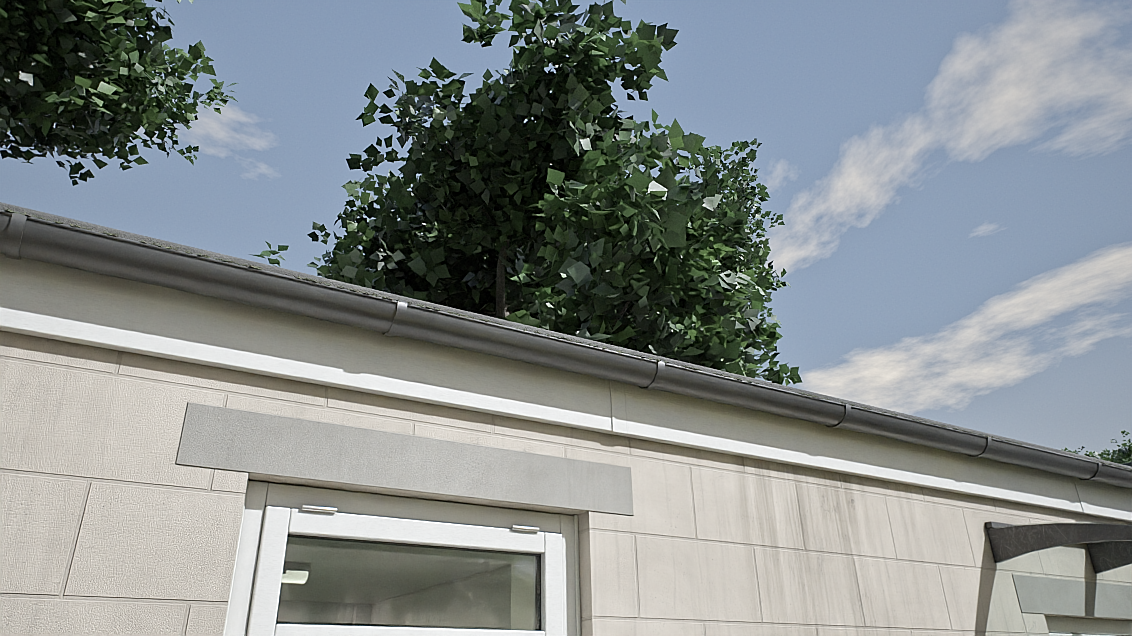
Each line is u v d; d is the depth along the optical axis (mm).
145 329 1718
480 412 2106
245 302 1797
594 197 6922
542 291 7927
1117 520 3621
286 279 1807
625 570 2152
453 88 8889
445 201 9222
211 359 1767
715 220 7070
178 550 1616
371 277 8527
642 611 2130
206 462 1705
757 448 2551
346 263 8408
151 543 1596
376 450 1913
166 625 1555
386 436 1940
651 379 2302
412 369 2017
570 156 8966
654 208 6313
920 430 2861
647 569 2190
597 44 8236
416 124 8890
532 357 2125
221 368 1800
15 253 1578
